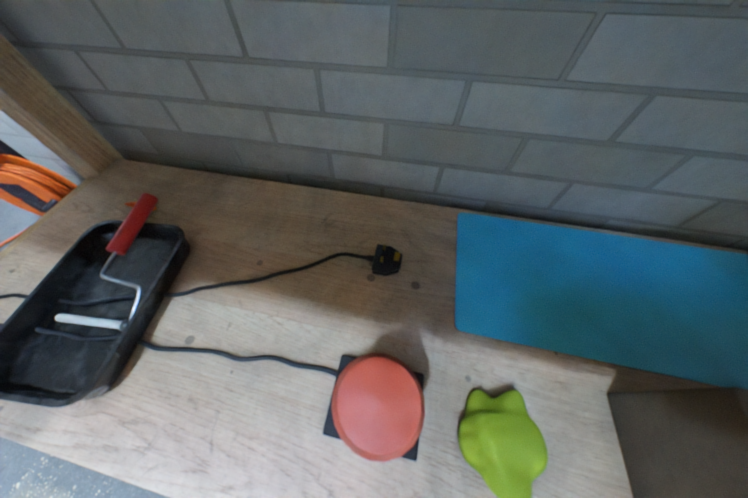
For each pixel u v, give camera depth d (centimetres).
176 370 34.0
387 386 21.8
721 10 25.0
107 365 31.0
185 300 39.5
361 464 28.2
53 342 36.1
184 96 47.1
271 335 36.2
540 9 27.7
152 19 37.3
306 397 31.9
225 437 29.9
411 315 37.3
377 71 36.4
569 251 42.4
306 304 38.6
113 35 40.5
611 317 36.3
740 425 19.6
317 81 39.4
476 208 54.3
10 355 34.3
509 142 40.8
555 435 29.2
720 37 26.5
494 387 32.0
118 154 59.6
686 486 22.2
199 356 34.9
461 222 46.3
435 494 26.8
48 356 35.1
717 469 20.5
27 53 46.8
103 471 28.5
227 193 52.1
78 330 37.0
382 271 39.1
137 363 34.6
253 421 30.7
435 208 48.5
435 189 52.4
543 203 49.3
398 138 44.5
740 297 37.4
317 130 46.8
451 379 32.6
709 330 35.0
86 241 42.1
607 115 34.6
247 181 53.9
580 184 44.2
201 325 37.2
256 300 39.2
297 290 39.9
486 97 36.1
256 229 46.8
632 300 37.5
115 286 40.8
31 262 44.0
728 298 37.3
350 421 20.7
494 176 46.7
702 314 36.2
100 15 38.4
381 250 41.0
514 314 36.8
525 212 52.2
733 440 19.9
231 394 32.3
